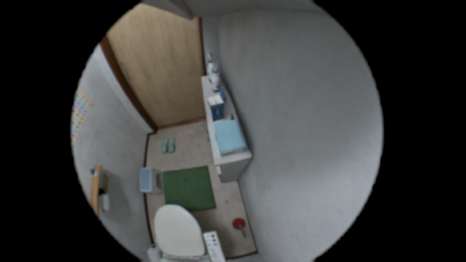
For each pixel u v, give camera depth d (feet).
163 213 1.825
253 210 2.107
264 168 1.287
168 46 2.255
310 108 0.489
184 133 4.872
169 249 1.264
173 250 1.268
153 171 3.285
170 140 4.644
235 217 3.008
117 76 1.965
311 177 0.522
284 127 0.782
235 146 1.429
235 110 2.245
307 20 0.249
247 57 1.098
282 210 0.875
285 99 0.698
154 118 4.469
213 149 1.636
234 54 1.493
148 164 3.921
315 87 0.413
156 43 2.021
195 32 2.151
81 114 0.974
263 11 0.490
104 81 1.708
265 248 1.379
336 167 0.338
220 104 1.649
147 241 1.783
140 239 1.574
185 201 3.242
